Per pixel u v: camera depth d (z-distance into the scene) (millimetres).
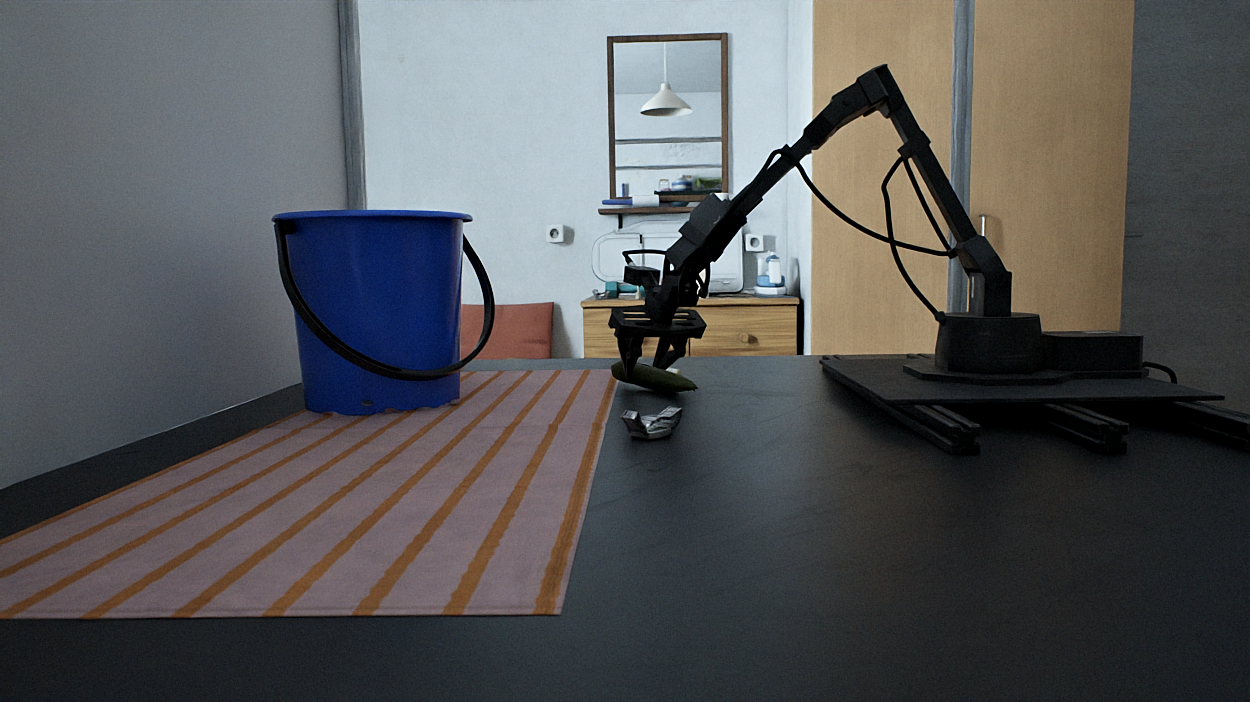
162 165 1032
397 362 1106
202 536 620
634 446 898
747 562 550
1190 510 644
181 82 1077
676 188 3303
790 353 2901
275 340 1336
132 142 973
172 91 1056
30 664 425
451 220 1146
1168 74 3012
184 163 1081
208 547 595
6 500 729
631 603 488
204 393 1122
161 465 848
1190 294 3090
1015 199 2689
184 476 799
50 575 546
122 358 949
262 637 451
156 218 1018
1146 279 3092
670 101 3268
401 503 696
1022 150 2672
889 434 936
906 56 2658
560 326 3395
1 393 771
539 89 3299
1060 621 454
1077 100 2648
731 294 3240
